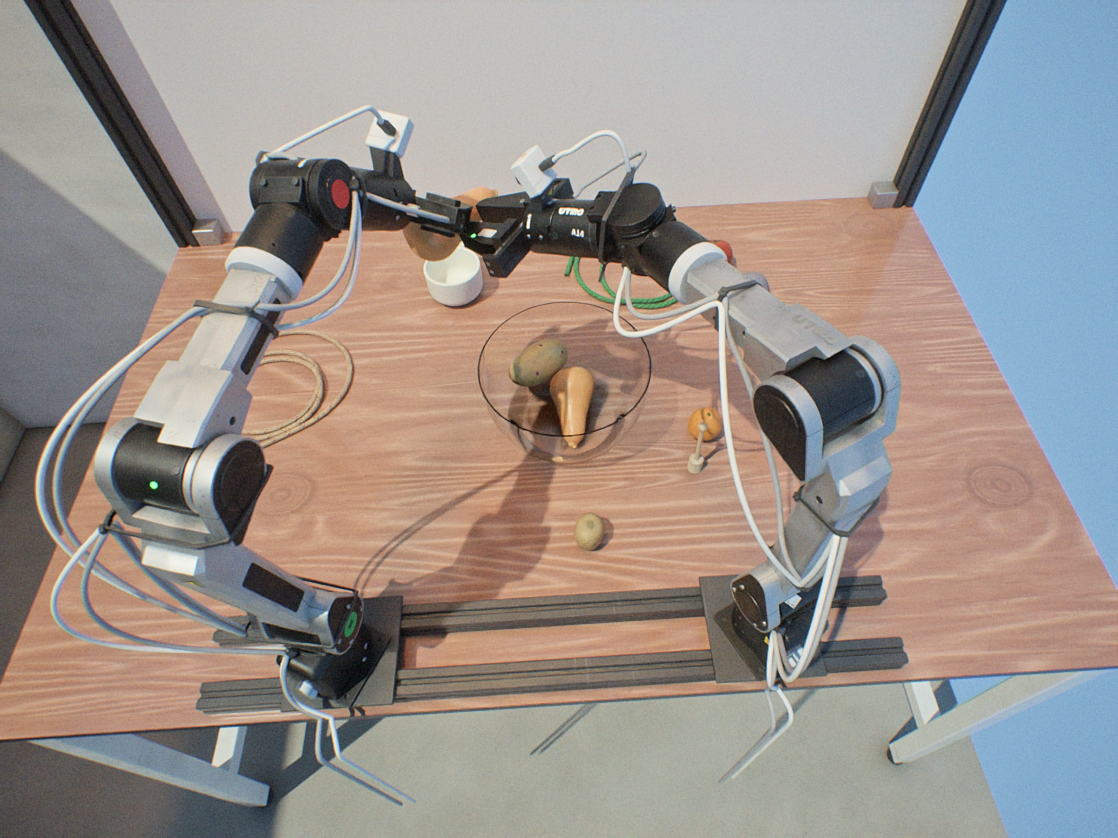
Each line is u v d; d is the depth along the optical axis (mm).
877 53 1125
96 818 1454
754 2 1050
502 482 1001
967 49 1087
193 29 1035
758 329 536
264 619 693
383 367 1131
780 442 529
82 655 869
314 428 1064
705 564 921
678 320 583
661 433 1044
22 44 1185
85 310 1683
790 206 1345
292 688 805
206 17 1023
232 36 1046
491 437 1047
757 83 1154
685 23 1069
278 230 543
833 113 1207
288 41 1057
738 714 1544
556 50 1091
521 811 1444
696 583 906
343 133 1185
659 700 1565
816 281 1224
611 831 1419
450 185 1281
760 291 570
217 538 498
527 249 737
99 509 990
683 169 1282
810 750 1499
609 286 1228
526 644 865
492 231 740
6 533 1846
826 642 828
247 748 1526
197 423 475
